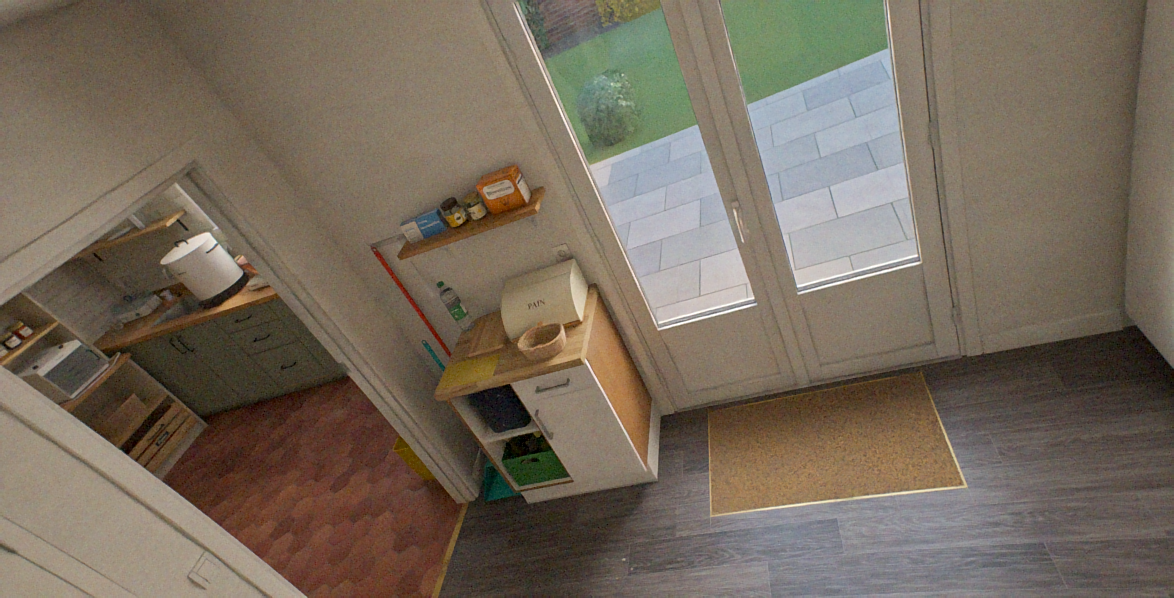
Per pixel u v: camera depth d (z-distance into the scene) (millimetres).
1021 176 2472
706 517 2899
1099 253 2625
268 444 5032
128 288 5740
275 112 2692
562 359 2657
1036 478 2486
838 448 2886
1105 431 2525
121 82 2350
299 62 2551
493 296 3131
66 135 2150
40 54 2157
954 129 2381
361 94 2591
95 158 2203
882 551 2495
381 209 2907
